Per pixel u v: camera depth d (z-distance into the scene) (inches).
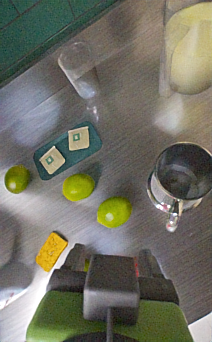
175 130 15.13
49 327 3.84
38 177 17.28
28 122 19.47
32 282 14.74
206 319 16.74
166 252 12.89
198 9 12.86
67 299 4.55
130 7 15.87
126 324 3.95
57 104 19.12
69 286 5.01
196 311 11.54
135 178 14.90
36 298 14.31
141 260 7.23
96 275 4.32
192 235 12.77
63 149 17.27
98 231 14.51
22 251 15.68
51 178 16.89
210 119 14.63
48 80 17.88
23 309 14.33
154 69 17.26
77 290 4.93
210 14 12.49
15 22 13.68
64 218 15.52
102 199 15.13
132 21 17.04
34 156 17.72
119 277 4.28
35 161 17.54
